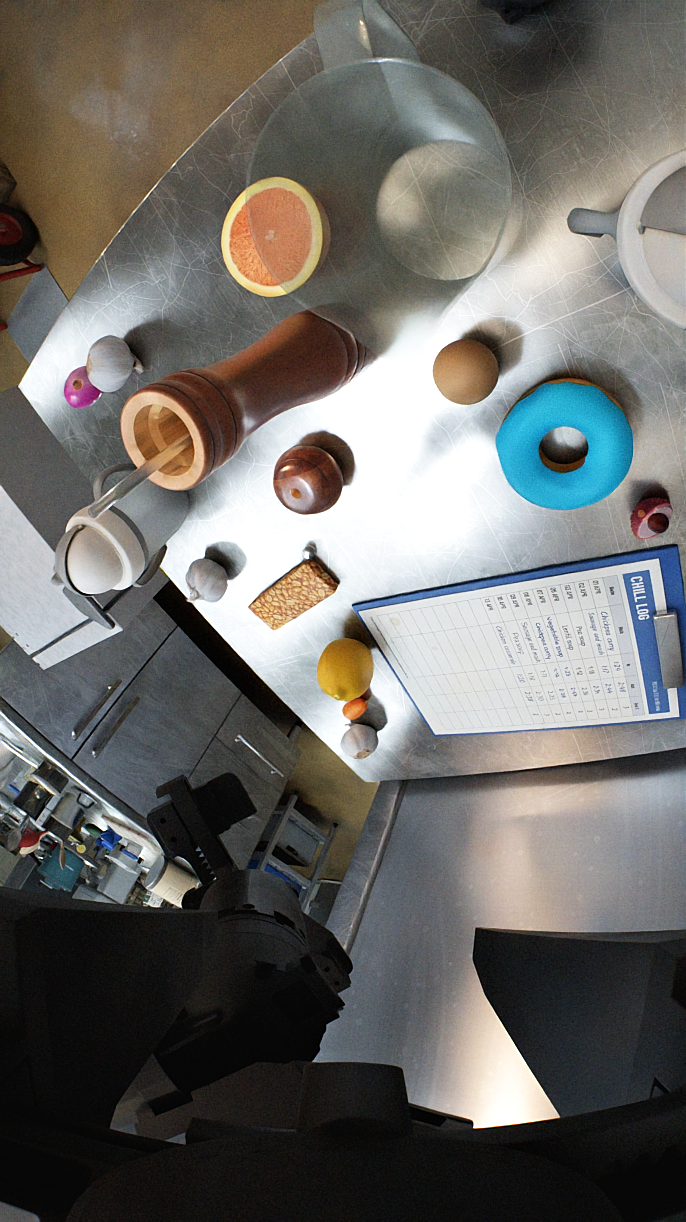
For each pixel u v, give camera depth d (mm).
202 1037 134
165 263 319
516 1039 87
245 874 235
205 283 326
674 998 53
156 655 1813
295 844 3007
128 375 378
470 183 248
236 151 253
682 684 460
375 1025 475
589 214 184
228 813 265
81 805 1498
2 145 859
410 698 596
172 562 554
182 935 89
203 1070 131
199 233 299
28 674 1367
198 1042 133
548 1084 73
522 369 324
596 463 323
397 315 319
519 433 321
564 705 534
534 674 514
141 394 183
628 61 174
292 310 331
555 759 613
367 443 394
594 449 319
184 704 1869
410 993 492
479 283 291
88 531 374
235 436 213
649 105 189
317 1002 155
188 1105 112
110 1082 55
